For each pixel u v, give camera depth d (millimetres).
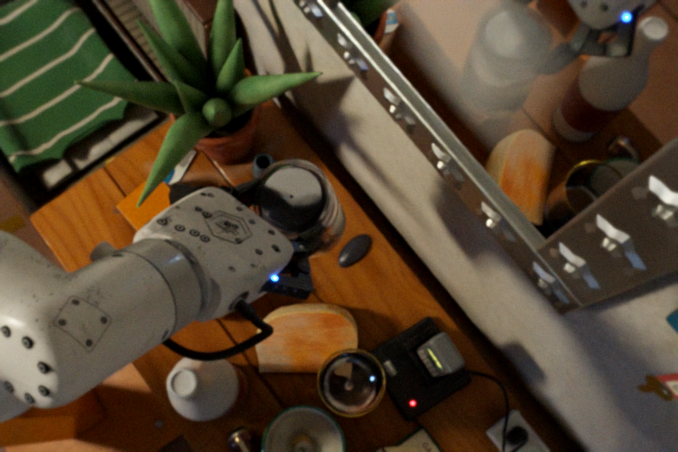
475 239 822
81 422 1660
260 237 613
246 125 962
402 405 1015
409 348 1006
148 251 529
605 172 468
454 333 1053
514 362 1030
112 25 1512
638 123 405
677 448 710
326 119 1045
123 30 1452
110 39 1582
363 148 977
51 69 1475
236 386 872
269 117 1128
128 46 1512
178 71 900
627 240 480
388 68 674
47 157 1437
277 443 1001
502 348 1037
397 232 1124
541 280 658
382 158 930
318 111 1054
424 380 1009
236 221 617
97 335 462
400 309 1060
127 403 1791
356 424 1022
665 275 514
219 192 639
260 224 627
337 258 1077
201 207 612
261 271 587
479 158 629
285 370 1033
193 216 598
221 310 572
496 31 470
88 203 1094
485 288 915
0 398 507
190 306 538
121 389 1798
